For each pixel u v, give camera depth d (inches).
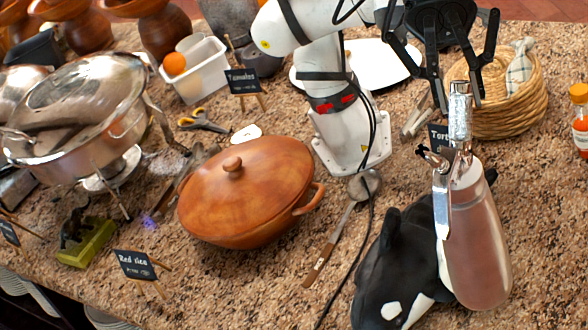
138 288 63.76
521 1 146.59
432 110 67.28
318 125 67.53
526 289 49.73
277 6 59.97
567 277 49.03
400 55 33.43
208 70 84.36
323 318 54.85
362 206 62.40
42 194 83.84
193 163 76.59
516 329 47.62
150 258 63.09
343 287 56.44
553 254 51.00
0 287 107.20
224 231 60.63
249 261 62.49
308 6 59.05
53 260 73.18
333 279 57.45
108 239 72.29
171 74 85.74
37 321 119.64
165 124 75.74
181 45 93.27
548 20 138.17
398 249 52.32
